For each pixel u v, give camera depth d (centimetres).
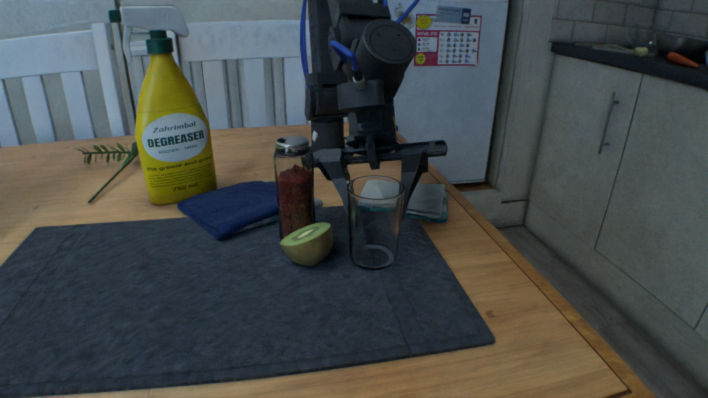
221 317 36.9
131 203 58.4
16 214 54.6
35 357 31.1
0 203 57.8
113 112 89.0
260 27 92.7
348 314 37.7
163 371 30.9
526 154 189.1
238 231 50.2
